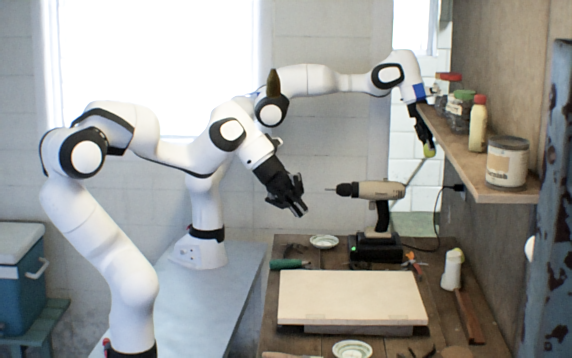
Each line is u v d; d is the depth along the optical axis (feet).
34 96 9.416
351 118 9.355
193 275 8.434
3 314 8.809
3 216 9.889
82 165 5.144
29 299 9.079
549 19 5.128
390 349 5.999
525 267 5.651
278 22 9.046
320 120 9.376
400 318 6.084
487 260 6.920
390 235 7.797
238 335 10.252
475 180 5.262
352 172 9.538
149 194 9.733
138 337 5.817
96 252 5.520
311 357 5.752
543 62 5.283
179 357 6.677
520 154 4.943
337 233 9.782
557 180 1.103
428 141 8.070
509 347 5.998
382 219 7.782
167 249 9.165
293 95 8.094
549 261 1.130
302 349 5.998
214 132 6.027
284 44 9.128
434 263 7.720
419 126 8.125
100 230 5.468
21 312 8.850
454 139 6.438
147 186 9.683
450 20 16.699
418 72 8.109
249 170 9.583
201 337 7.050
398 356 5.851
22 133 9.560
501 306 6.329
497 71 6.671
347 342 5.985
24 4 9.099
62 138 5.235
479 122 5.935
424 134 8.091
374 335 6.234
